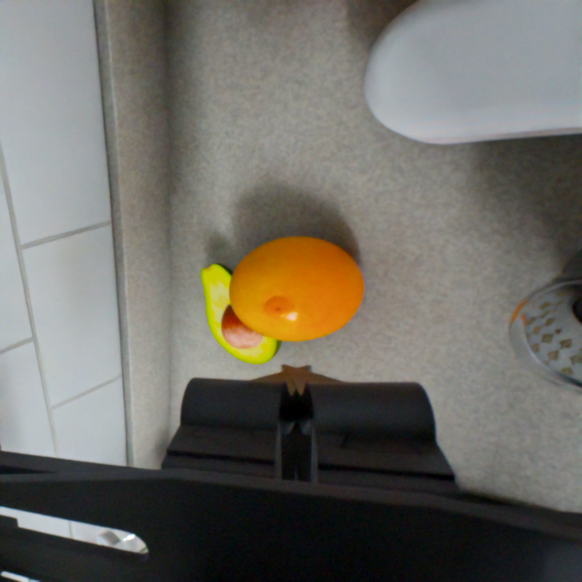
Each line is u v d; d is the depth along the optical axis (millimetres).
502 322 244
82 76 338
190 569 63
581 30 138
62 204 377
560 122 157
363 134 266
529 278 226
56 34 315
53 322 425
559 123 158
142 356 495
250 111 320
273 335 303
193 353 486
